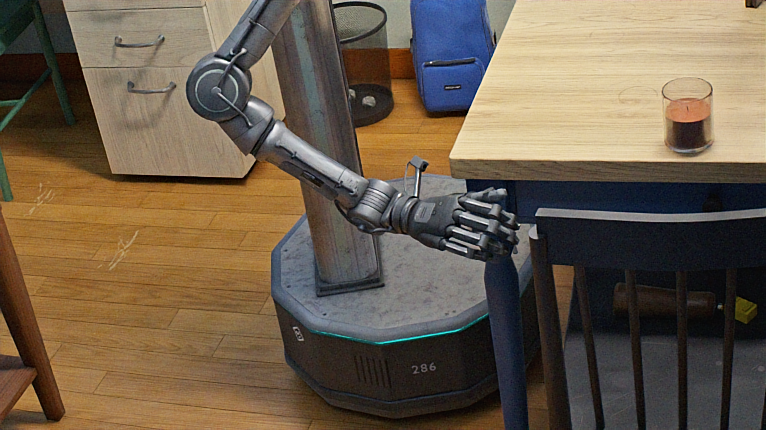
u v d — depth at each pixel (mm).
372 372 2553
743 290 2052
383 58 3951
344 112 2482
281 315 2707
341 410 2710
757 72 2081
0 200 3823
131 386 2931
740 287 2061
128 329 3129
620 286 2058
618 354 1996
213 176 3621
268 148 2157
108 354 3056
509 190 2101
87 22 3523
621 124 2039
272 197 3524
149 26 3451
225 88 2132
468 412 2615
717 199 1932
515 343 2239
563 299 2867
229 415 2772
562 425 1854
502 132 2099
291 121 2491
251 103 2155
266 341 2976
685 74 2130
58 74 4081
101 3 3474
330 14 2413
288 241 2852
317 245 2616
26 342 2765
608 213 1618
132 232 3516
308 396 2773
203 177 3696
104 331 3141
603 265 1643
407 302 2568
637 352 1730
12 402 2715
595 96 2134
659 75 2147
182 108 3545
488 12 3754
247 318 3069
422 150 3571
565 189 2057
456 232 2023
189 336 3054
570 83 2190
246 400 2805
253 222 3435
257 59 2141
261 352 2944
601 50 2268
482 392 2588
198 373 2924
